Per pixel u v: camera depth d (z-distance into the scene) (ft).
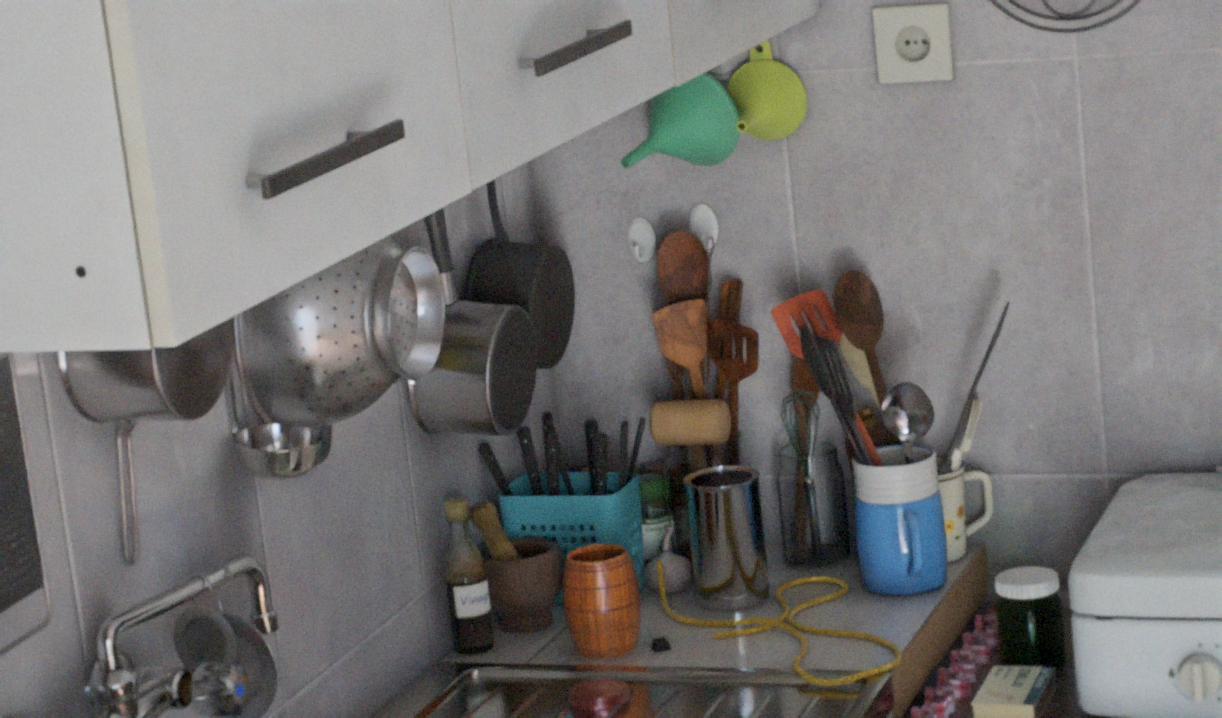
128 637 8.285
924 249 10.685
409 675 10.021
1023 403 10.699
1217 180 10.262
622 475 10.627
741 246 10.923
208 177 6.324
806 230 10.821
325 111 6.857
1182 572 9.351
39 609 7.856
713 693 9.662
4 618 7.697
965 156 10.549
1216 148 10.236
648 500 10.965
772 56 10.704
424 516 10.164
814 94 10.684
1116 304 10.492
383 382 9.077
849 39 10.590
